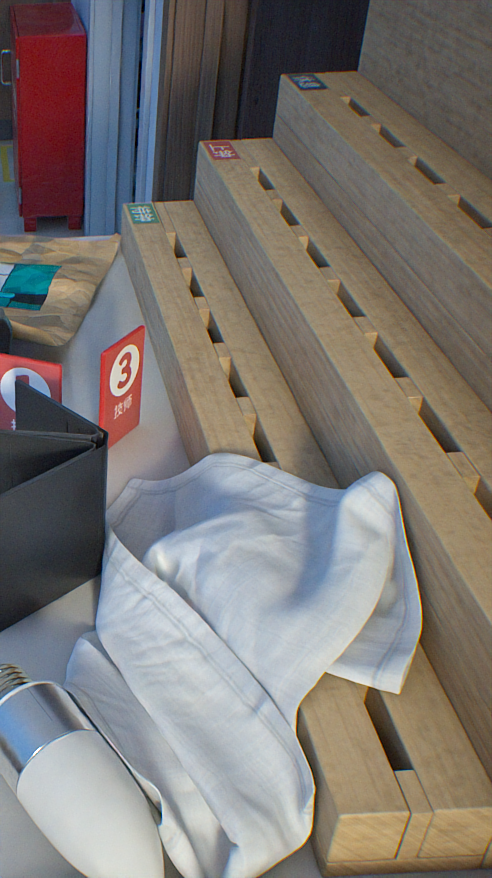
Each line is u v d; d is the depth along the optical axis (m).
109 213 3.117
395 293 0.598
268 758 0.414
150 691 0.443
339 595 0.436
